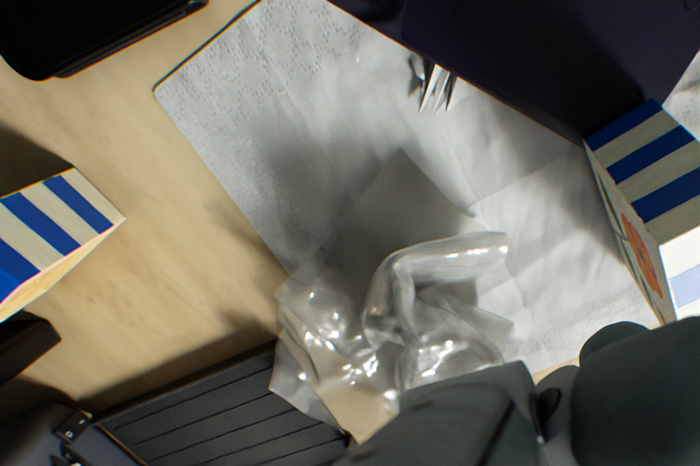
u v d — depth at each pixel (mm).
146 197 237
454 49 180
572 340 281
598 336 96
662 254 148
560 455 56
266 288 267
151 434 340
